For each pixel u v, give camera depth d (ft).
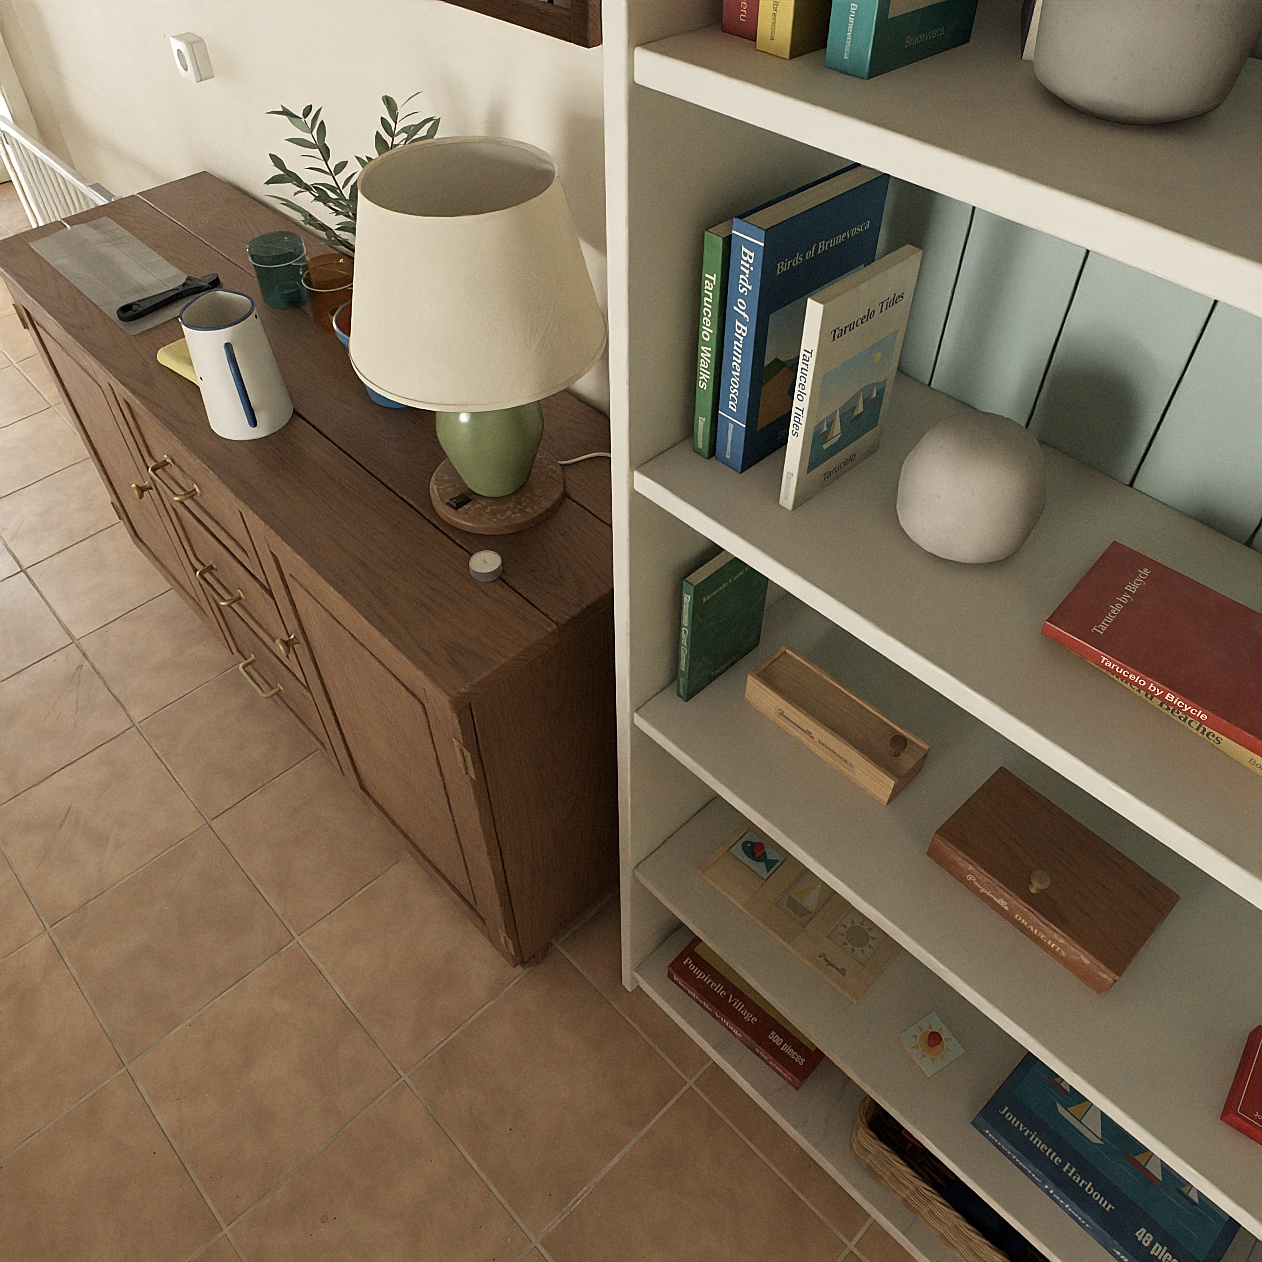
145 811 6.244
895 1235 4.576
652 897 4.815
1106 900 2.863
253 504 4.007
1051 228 1.486
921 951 2.919
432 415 4.430
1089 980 2.806
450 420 3.609
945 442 2.294
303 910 5.785
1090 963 2.764
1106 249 1.440
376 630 3.532
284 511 3.977
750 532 2.526
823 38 1.883
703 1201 4.732
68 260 5.489
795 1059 4.780
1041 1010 2.782
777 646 3.740
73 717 6.760
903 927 2.960
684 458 2.736
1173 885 3.049
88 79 7.235
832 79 1.774
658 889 4.328
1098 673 2.203
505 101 3.851
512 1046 5.250
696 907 4.269
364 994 5.440
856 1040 3.873
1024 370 2.722
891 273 2.269
